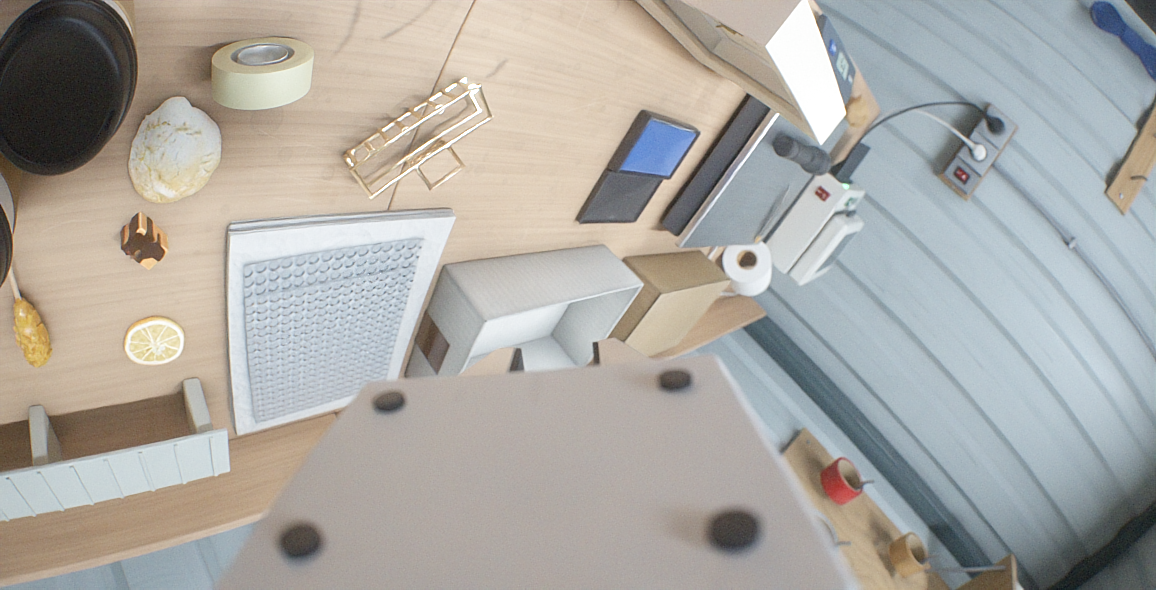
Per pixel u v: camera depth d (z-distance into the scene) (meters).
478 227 0.455
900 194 1.109
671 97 0.495
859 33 1.103
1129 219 0.688
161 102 0.183
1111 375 0.763
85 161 0.101
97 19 0.079
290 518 0.054
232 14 0.182
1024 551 0.906
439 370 0.492
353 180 0.322
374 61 0.266
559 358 0.691
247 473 0.392
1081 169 0.768
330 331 0.397
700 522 0.051
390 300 0.425
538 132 0.413
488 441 0.072
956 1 0.892
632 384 0.086
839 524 0.886
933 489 1.121
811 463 1.010
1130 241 0.694
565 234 0.562
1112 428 0.746
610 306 0.642
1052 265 0.860
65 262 0.183
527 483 0.062
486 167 0.404
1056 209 0.844
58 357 0.206
